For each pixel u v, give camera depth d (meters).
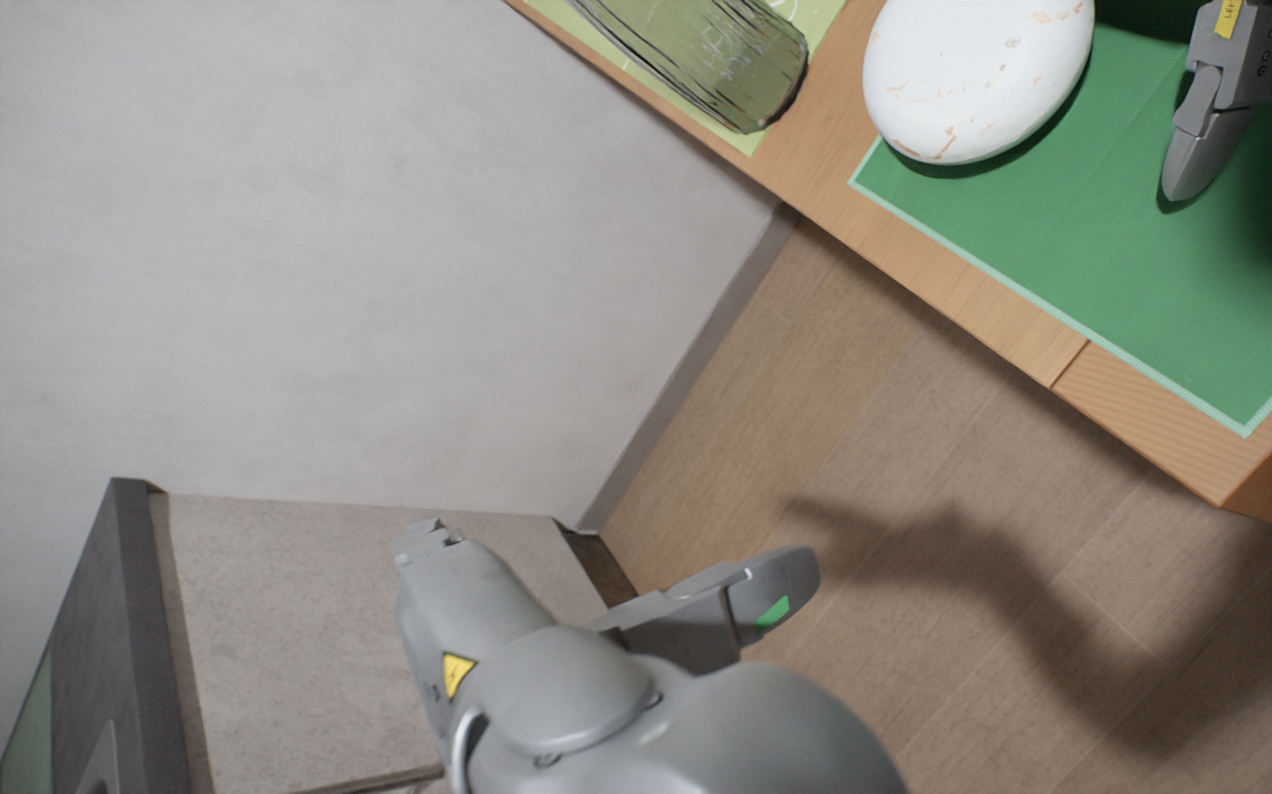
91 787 0.885
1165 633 0.984
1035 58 0.368
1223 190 0.354
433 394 1.271
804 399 1.412
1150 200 0.374
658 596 0.268
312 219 1.008
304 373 1.126
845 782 0.146
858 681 1.251
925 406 1.253
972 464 1.186
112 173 0.863
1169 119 0.374
